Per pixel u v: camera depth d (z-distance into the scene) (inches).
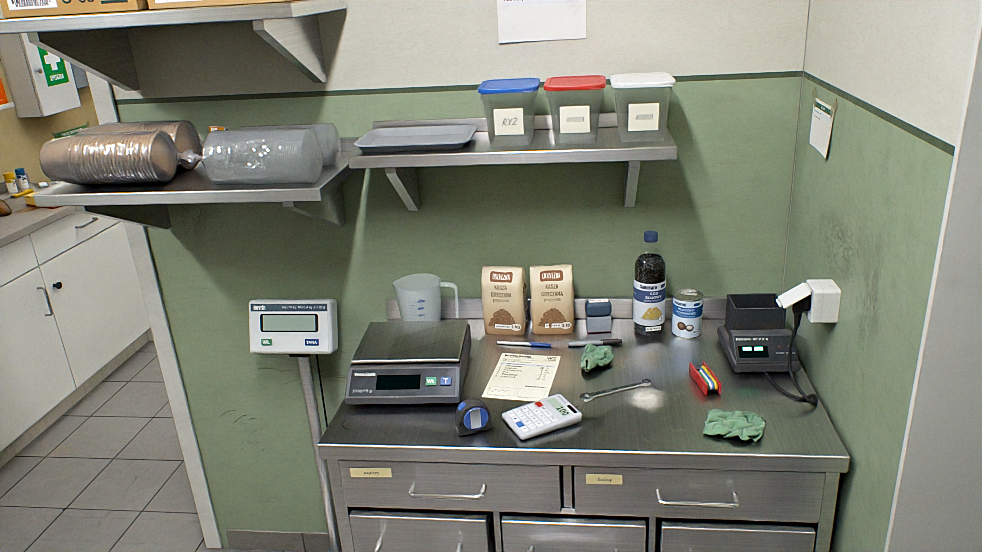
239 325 87.39
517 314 76.77
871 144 52.83
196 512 107.97
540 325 77.24
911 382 46.52
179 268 85.47
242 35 74.52
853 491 57.05
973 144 39.90
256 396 90.93
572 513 62.58
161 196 66.08
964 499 48.10
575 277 80.04
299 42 67.77
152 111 78.69
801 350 70.92
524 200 77.47
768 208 74.74
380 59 73.78
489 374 70.62
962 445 46.67
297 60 67.64
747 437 58.23
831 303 59.89
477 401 61.48
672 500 59.84
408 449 60.67
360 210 80.09
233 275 84.97
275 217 81.60
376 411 65.75
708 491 59.10
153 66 76.82
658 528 68.24
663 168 74.49
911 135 46.23
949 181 41.22
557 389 67.41
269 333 81.24
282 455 93.88
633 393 66.05
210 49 75.44
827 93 62.53
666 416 62.44
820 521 59.93
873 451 52.92
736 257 77.05
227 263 84.47
